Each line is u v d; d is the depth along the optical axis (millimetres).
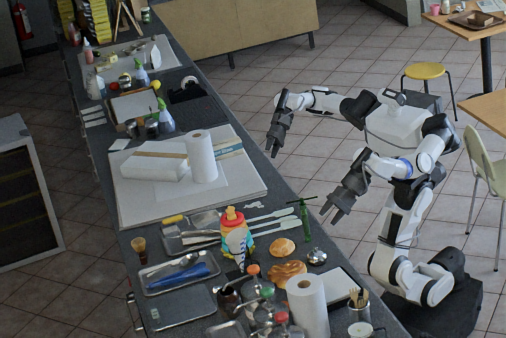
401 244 3462
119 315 4289
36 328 4245
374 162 2810
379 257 3475
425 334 3483
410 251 4512
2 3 8148
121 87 4963
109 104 4895
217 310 2888
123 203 3701
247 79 7339
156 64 5377
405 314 3751
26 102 7554
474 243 4488
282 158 5805
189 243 3315
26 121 7109
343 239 4725
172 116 4622
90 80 4992
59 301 4469
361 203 5079
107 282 4604
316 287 2582
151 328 2830
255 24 7487
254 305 2675
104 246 4984
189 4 7207
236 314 2821
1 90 7968
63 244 4942
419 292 3643
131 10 6578
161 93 4978
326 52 7710
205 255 3236
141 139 4382
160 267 3187
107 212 5388
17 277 4748
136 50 5809
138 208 3640
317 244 3212
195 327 2808
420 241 4590
